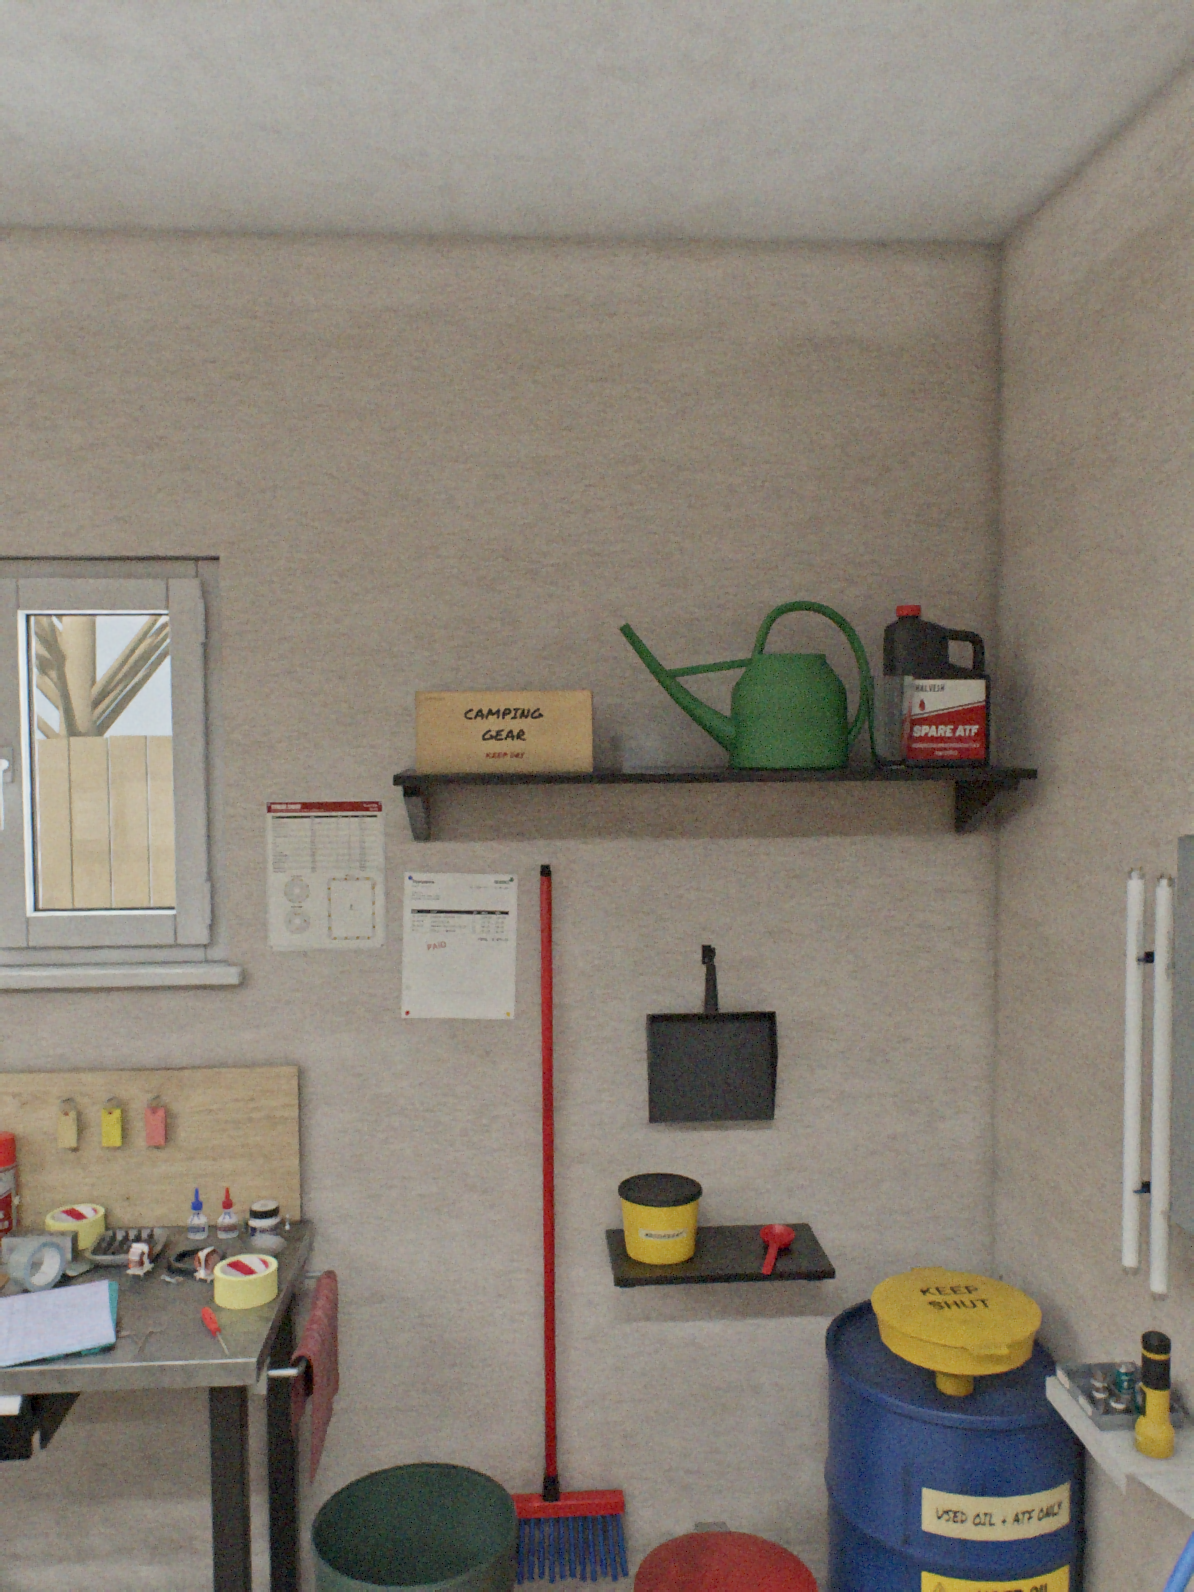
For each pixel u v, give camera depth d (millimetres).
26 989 2442
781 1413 2579
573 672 2479
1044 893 2316
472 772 2218
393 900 2478
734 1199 2551
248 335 2409
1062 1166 2252
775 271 2466
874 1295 2233
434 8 1650
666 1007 2523
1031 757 2368
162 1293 2173
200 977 2427
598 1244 2537
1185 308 1815
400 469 2439
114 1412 2492
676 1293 2552
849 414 2489
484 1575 2061
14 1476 2486
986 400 2504
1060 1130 2258
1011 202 2285
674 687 2329
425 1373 2528
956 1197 2580
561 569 2468
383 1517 2319
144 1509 2505
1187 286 1809
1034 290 2334
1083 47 1757
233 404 2413
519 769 2220
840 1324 2423
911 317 2487
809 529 2495
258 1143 2462
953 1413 2091
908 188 2221
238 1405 1978
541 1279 2534
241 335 2408
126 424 2402
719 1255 2409
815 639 2506
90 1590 2506
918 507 2506
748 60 1786
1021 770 2238
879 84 1856
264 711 2445
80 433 2398
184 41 1726
